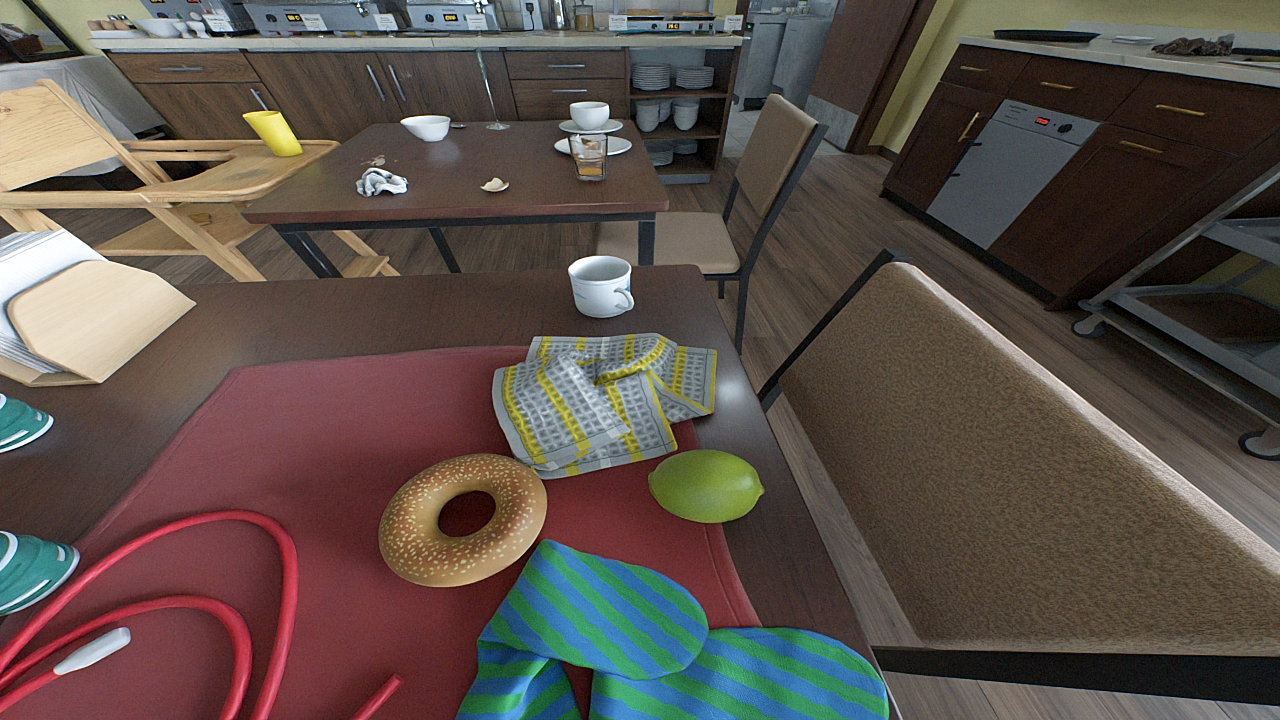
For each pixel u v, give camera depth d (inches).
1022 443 10.57
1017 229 65.58
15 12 82.93
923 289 13.82
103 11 83.87
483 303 19.10
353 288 20.02
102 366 15.23
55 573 9.82
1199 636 7.64
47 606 9.41
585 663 8.43
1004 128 66.10
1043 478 10.10
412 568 9.32
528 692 8.38
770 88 161.84
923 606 13.12
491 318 18.23
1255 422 47.08
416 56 75.51
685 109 91.30
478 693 8.11
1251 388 51.14
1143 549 8.38
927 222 86.34
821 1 145.02
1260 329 48.65
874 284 15.62
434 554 9.44
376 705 8.19
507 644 8.73
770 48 150.46
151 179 41.83
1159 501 8.23
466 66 77.45
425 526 10.20
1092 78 54.06
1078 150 56.57
